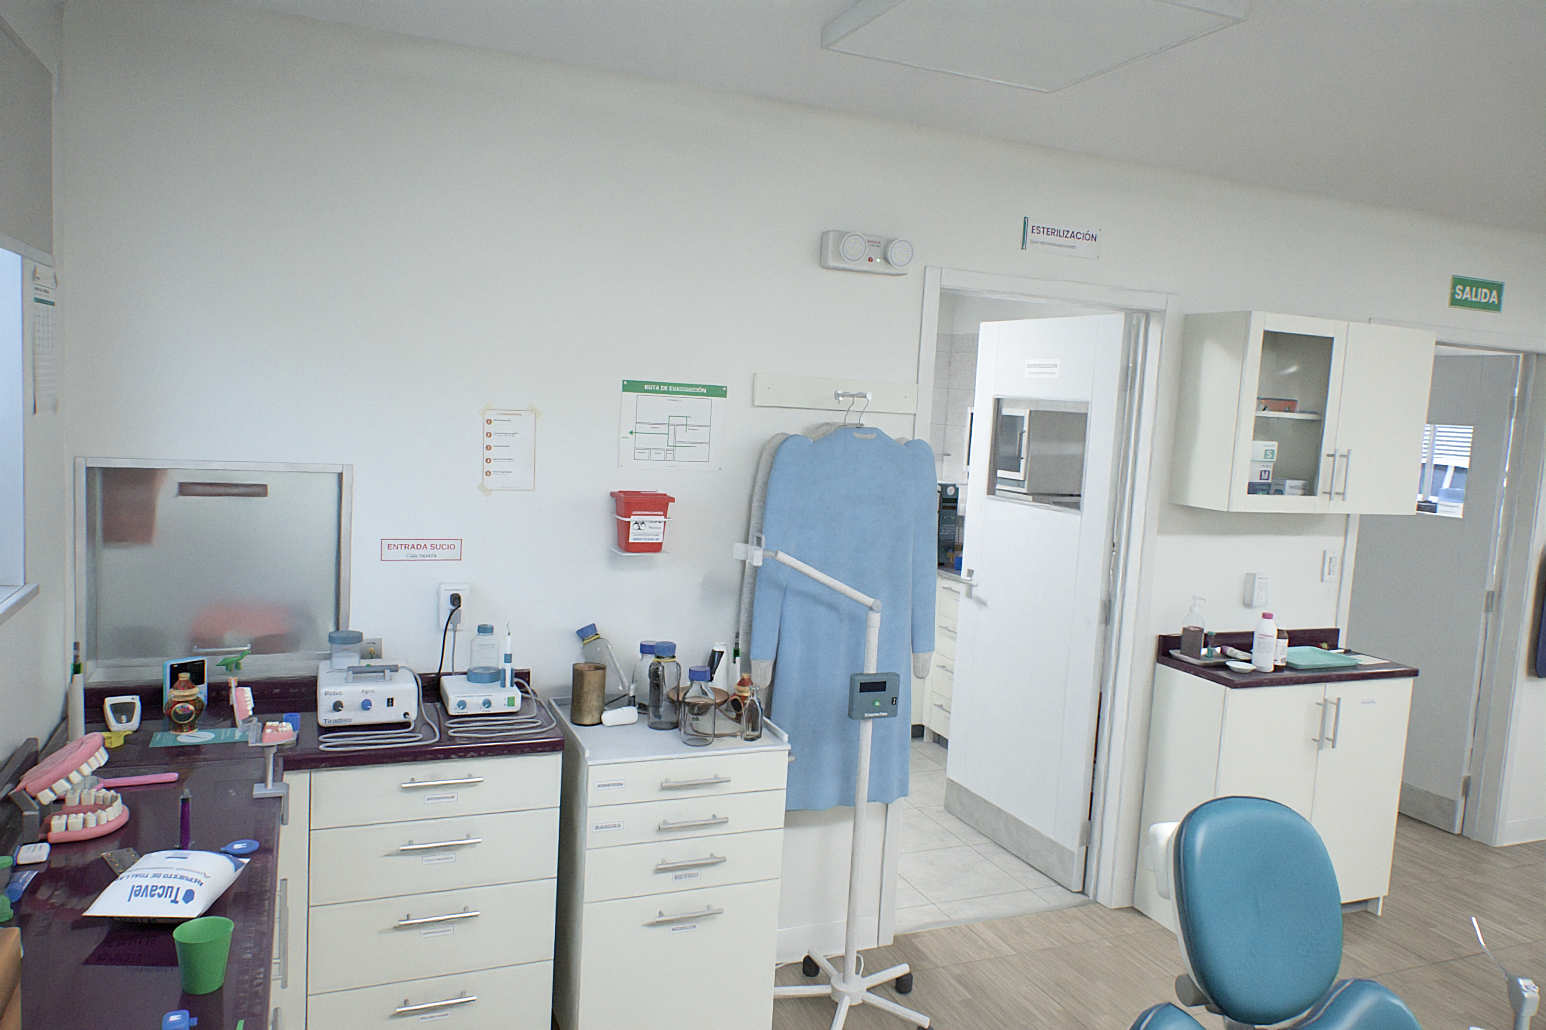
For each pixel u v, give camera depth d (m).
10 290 2.056
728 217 3.000
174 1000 1.378
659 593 3.046
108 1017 1.335
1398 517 4.962
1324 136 2.996
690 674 2.636
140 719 2.449
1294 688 3.567
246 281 2.563
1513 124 2.777
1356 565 5.157
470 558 2.835
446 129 2.695
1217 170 3.473
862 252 3.056
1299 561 3.984
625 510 2.855
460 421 2.786
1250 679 3.466
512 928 2.529
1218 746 3.493
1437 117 2.755
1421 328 4.075
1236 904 1.066
